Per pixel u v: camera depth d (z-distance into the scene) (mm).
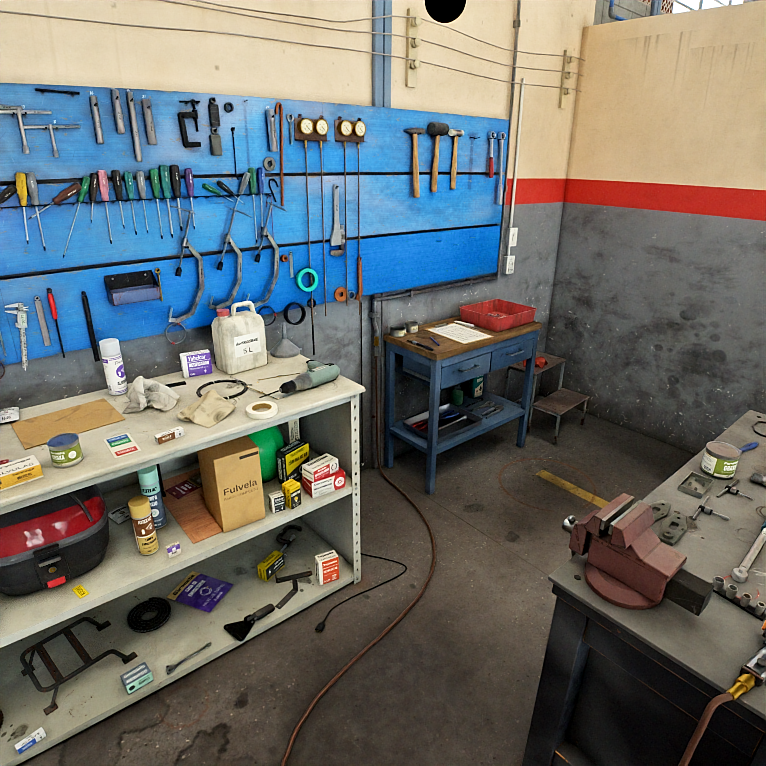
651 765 1240
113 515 1917
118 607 2116
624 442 3547
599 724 1344
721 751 1085
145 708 1764
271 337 2511
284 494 1990
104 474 1445
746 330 2990
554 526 2719
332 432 2221
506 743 1673
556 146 3462
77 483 1424
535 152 3342
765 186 2743
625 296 3515
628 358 3604
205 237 2107
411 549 2553
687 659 1028
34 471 1375
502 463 3292
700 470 1687
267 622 2068
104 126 1759
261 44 2061
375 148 2495
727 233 2946
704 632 1089
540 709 1413
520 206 3407
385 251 2727
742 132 2761
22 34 1575
